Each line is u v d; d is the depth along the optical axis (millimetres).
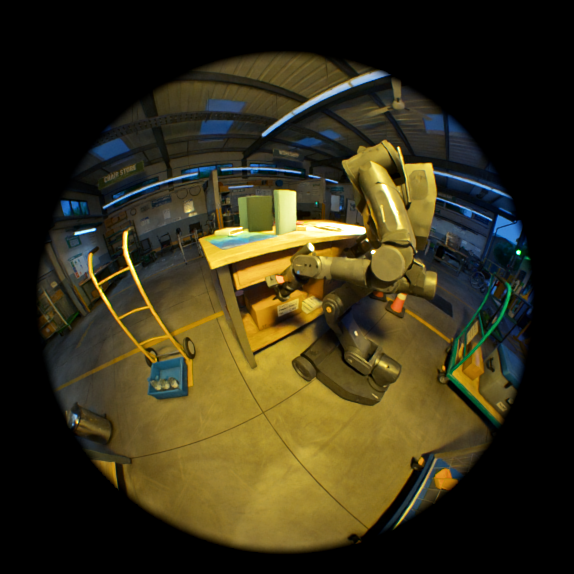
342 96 808
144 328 1353
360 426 648
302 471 462
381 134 1973
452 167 1321
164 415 641
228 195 5269
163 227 4311
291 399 862
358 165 228
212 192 3311
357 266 324
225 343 1257
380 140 2342
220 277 573
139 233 3698
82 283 1363
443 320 1284
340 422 698
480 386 340
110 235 2573
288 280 511
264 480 414
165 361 902
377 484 294
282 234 794
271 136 2731
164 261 3712
